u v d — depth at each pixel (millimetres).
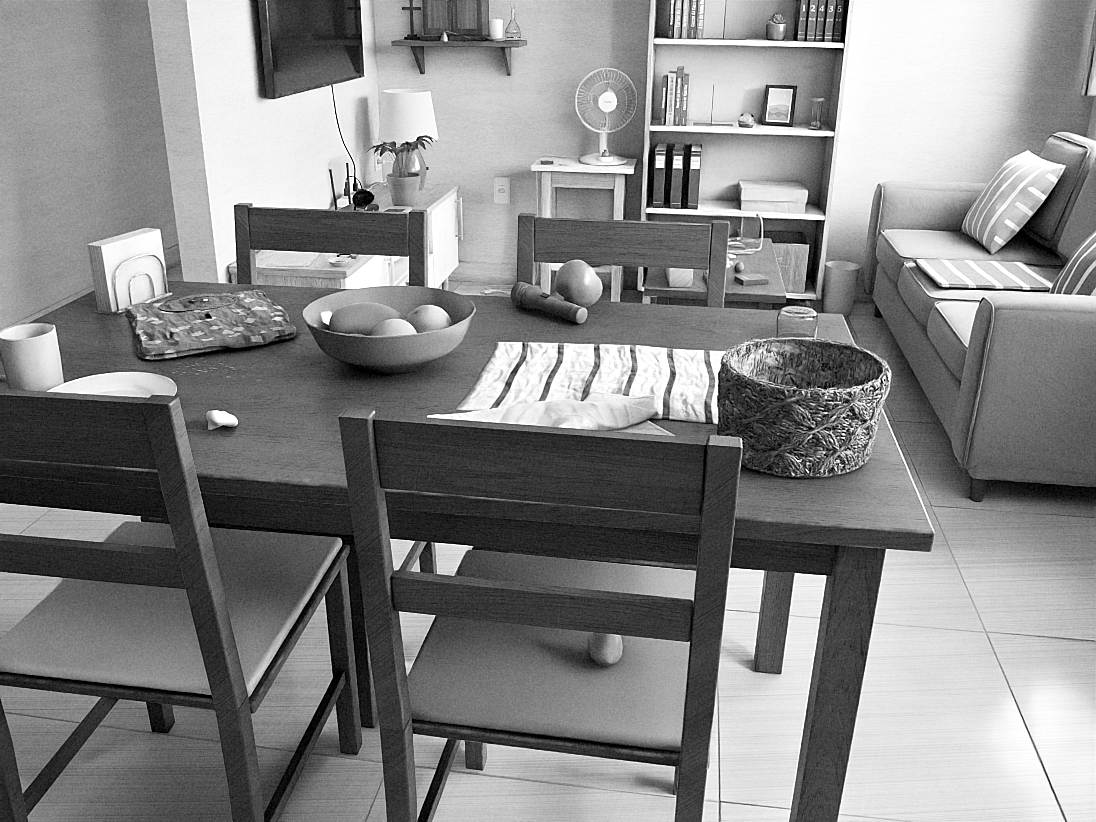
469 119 4509
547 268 4437
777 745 1853
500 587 1105
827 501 1147
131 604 1482
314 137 3803
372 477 1046
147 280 1860
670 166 4434
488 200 4644
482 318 1782
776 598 1977
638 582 1551
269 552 1625
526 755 1826
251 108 3241
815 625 2211
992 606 2278
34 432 1097
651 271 3346
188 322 1695
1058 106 4105
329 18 3686
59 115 4052
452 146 4570
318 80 3625
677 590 1531
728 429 1238
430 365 1556
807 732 1285
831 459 1192
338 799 1720
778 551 1186
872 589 1167
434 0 4171
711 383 1490
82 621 1439
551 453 1004
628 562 1648
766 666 2044
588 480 1013
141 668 1341
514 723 1253
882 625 2211
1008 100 4127
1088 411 2539
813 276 4431
